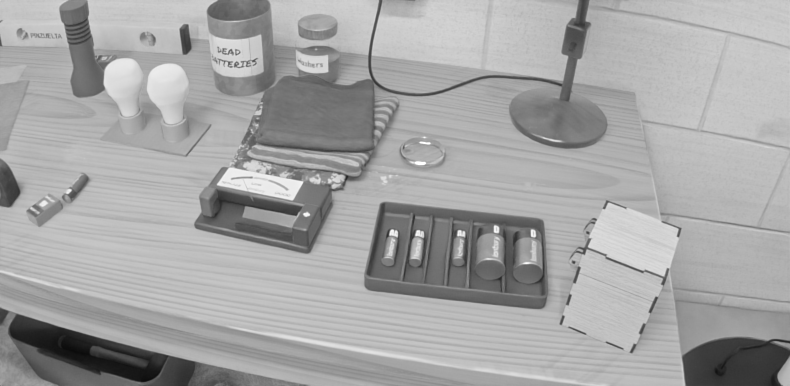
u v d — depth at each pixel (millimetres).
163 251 762
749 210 1227
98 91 1021
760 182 1181
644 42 1055
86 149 907
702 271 1349
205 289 722
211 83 1054
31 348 1261
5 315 1719
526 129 969
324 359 692
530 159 933
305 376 759
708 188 1214
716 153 1162
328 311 708
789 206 1201
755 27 991
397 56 1156
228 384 1423
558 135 956
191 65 1098
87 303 714
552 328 703
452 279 749
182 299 708
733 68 1048
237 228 781
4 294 790
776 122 1093
